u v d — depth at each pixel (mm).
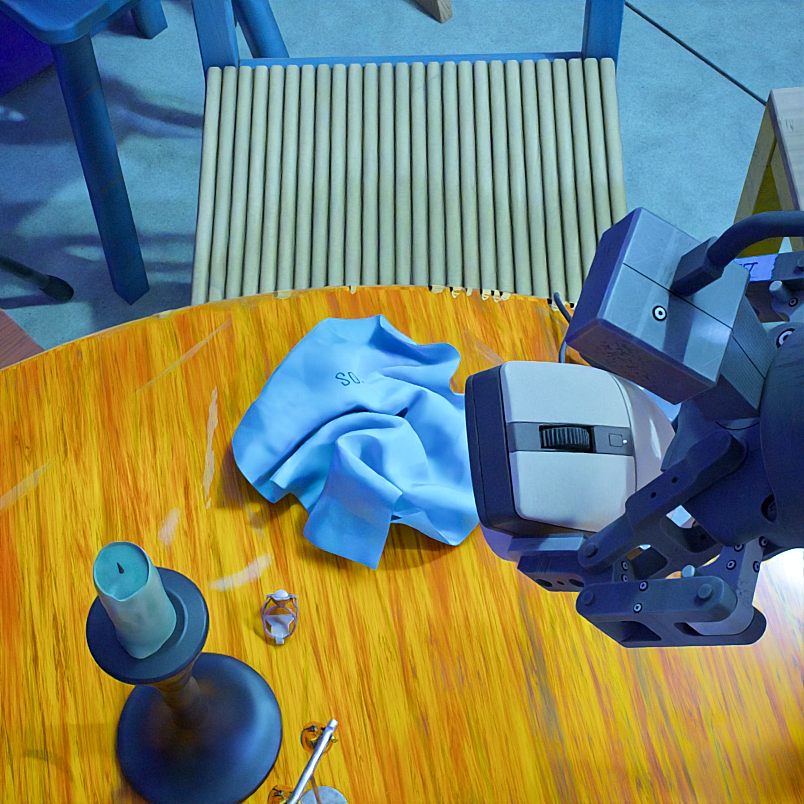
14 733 880
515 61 1501
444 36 2112
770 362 472
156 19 2100
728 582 477
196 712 822
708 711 874
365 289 1021
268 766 860
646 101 2046
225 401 982
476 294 1016
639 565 525
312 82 1499
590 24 1471
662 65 2075
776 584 910
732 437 490
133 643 706
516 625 902
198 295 1381
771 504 474
